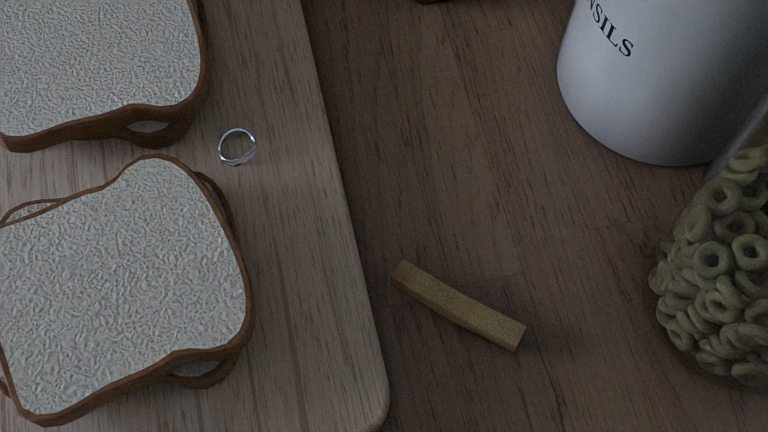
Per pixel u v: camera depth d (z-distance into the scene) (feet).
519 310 1.432
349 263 1.402
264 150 1.494
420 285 1.407
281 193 1.457
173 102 1.433
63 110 1.424
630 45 1.336
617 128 1.504
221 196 1.405
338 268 1.398
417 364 1.389
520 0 1.720
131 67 1.463
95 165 1.477
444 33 1.682
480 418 1.352
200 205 1.349
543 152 1.566
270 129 1.512
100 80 1.451
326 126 1.519
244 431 1.281
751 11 1.169
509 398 1.367
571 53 1.523
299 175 1.473
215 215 1.342
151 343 1.250
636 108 1.433
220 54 1.582
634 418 1.355
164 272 1.299
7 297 1.279
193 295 1.283
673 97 1.370
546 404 1.363
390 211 1.510
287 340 1.343
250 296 1.284
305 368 1.324
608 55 1.396
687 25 1.231
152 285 1.290
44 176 1.466
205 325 1.263
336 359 1.331
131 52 1.477
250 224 1.431
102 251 1.313
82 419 1.286
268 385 1.312
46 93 1.438
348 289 1.382
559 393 1.371
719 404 1.367
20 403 1.212
